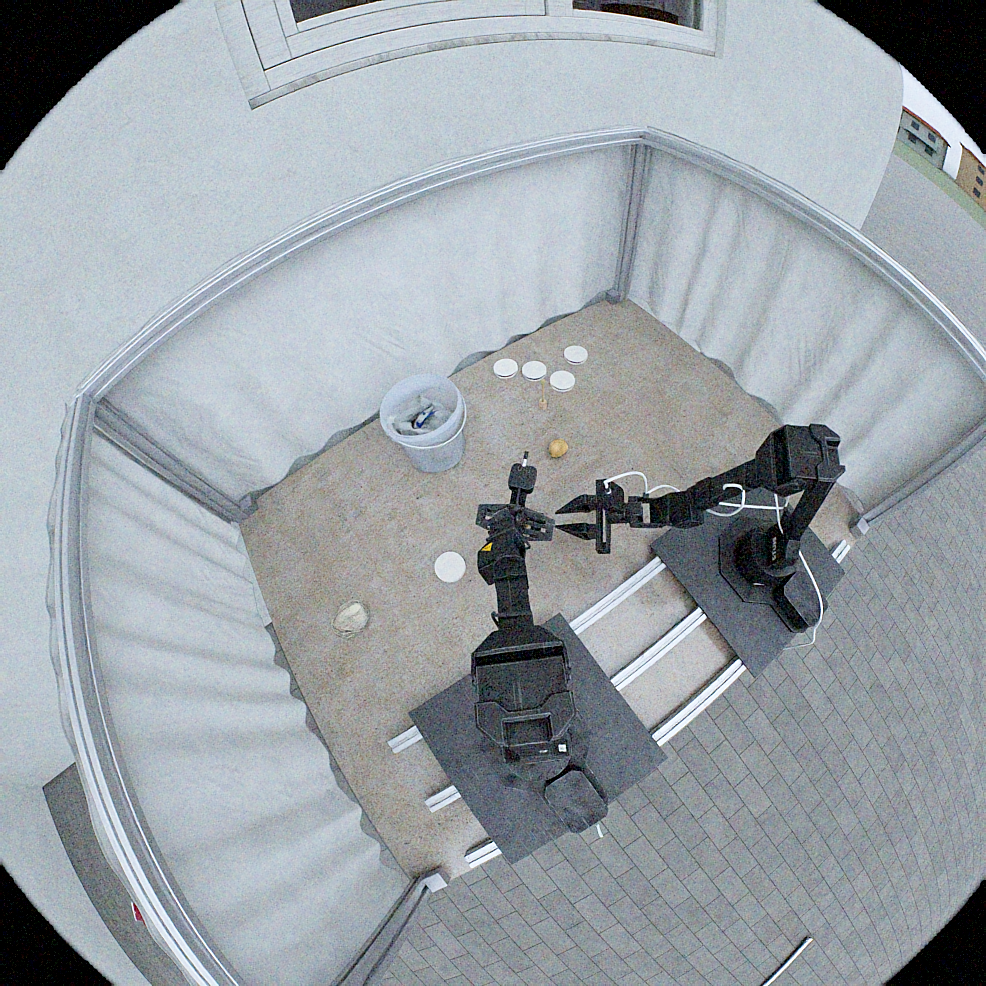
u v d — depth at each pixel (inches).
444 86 19.29
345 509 39.17
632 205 35.33
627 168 33.12
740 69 23.37
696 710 27.74
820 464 17.02
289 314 28.42
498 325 42.74
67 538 13.51
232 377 29.63
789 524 25.40
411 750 29.66
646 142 27.68
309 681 32.54
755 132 33.80
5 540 20.84
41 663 32.76
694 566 32.21
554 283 42.84
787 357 33.85
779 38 17.37
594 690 29.16
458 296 37.79
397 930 17.15
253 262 21.32
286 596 35.99
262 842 16.34
